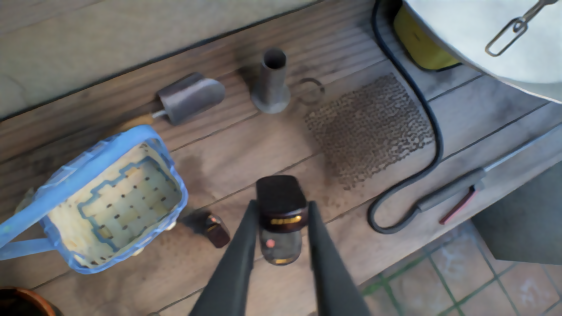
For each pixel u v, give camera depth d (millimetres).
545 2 143
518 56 230
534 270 1440
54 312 395
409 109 630
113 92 493
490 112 644
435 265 1403
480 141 623
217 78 603
